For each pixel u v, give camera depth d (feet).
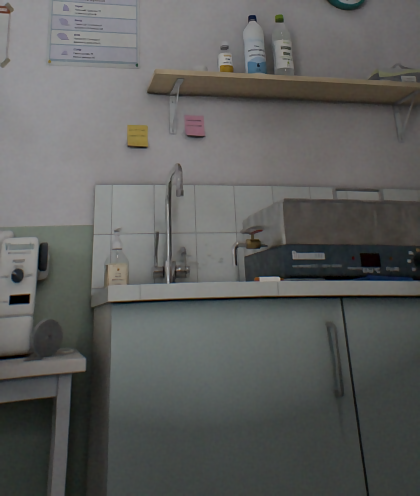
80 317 6.319
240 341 4.725
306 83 7.217
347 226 5.558
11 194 6.583
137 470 4.297
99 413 4.996
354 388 4.806
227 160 7.265
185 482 4.339
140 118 7.204
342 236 5.514
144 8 7.735
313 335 4.867
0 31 7.192
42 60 7.186
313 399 4.707
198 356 4.621
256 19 7.649
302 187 7.320
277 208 5.531
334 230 5.517
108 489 4.227
